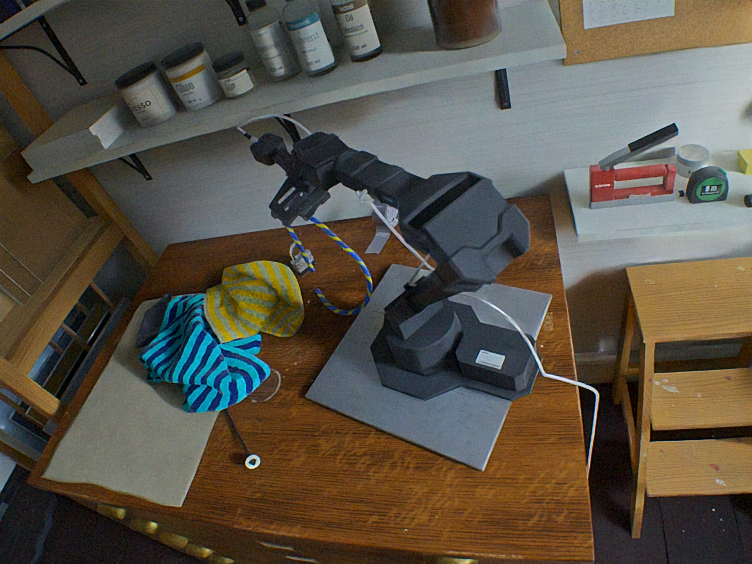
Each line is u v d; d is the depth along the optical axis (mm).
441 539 607
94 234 1261
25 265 1118
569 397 695
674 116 877
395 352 772
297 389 860
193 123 825
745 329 918
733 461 1093
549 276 871
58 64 968
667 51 789
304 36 729
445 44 705
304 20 712
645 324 1007
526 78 883
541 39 644
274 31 758
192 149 1143
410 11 826
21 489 1987
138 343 1064
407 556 711
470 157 1038
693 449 1151
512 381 692
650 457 1176
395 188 512
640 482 1143
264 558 1010
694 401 1046
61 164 941
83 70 1011
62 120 1020
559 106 912
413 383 776
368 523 650
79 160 918
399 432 730
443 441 698
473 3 643
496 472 650
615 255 1175
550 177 1040
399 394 779
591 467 1397
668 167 813
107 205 1263
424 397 751
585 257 1198
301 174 715
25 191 1140
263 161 750
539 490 614
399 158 1071
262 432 814
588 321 1382
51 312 1073
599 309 1335
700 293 1015
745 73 782
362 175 553
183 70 814
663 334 976
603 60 827
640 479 1139
